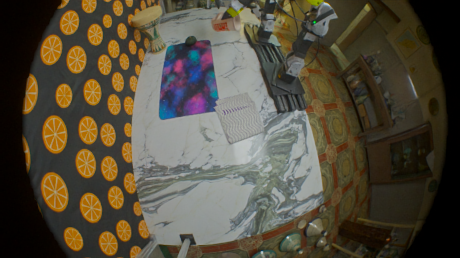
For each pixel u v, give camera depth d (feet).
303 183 1.575
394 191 2.328
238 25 1.223
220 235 1.220
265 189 1.490
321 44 7.791
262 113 1.791
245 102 1.780
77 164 0.379
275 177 1.554
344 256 2.269
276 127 1.762
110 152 0.896
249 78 1.942
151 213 1.155
